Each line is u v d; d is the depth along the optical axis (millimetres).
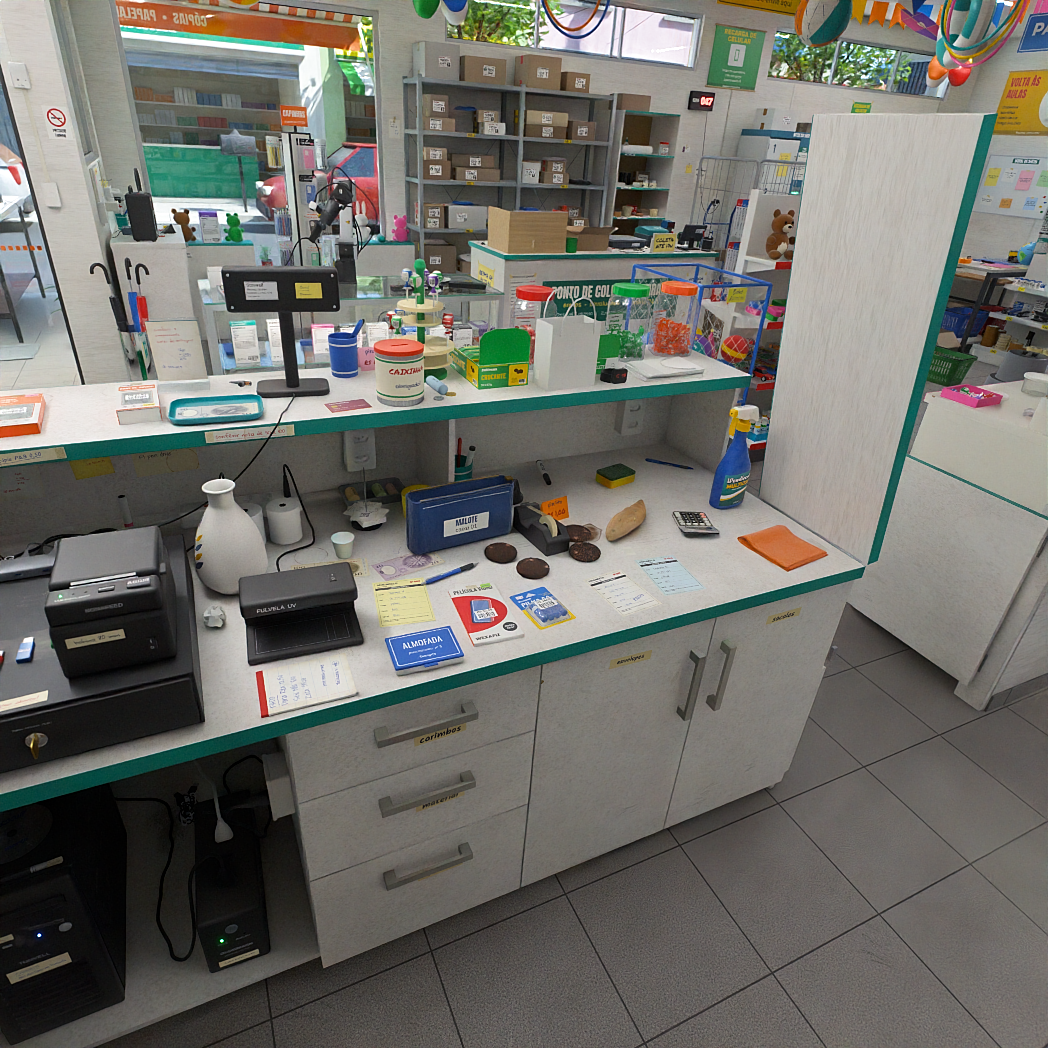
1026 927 1642
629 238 5217
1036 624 2132
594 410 1967
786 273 3903
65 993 1239
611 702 1414
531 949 1533
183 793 1743
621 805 1624
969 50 4485
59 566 973
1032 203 7804
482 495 1495
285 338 1401
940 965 1553
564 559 1509
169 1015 1320
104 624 938
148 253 4200
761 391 4262
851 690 2341
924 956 1569
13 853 1147
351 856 1298
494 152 6230
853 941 1589
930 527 2307
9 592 1127
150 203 4132
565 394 1563
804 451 1634
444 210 6034
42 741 932
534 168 6077
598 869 1711
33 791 933
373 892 1379
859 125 1272
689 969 1515
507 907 1614
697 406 1971
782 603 1507
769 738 1777
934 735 2178
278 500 1505
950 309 6720
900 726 2204
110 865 1405
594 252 4914
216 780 1783
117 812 1567
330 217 2715
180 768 1810
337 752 1155
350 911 1377
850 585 1590
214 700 1085
